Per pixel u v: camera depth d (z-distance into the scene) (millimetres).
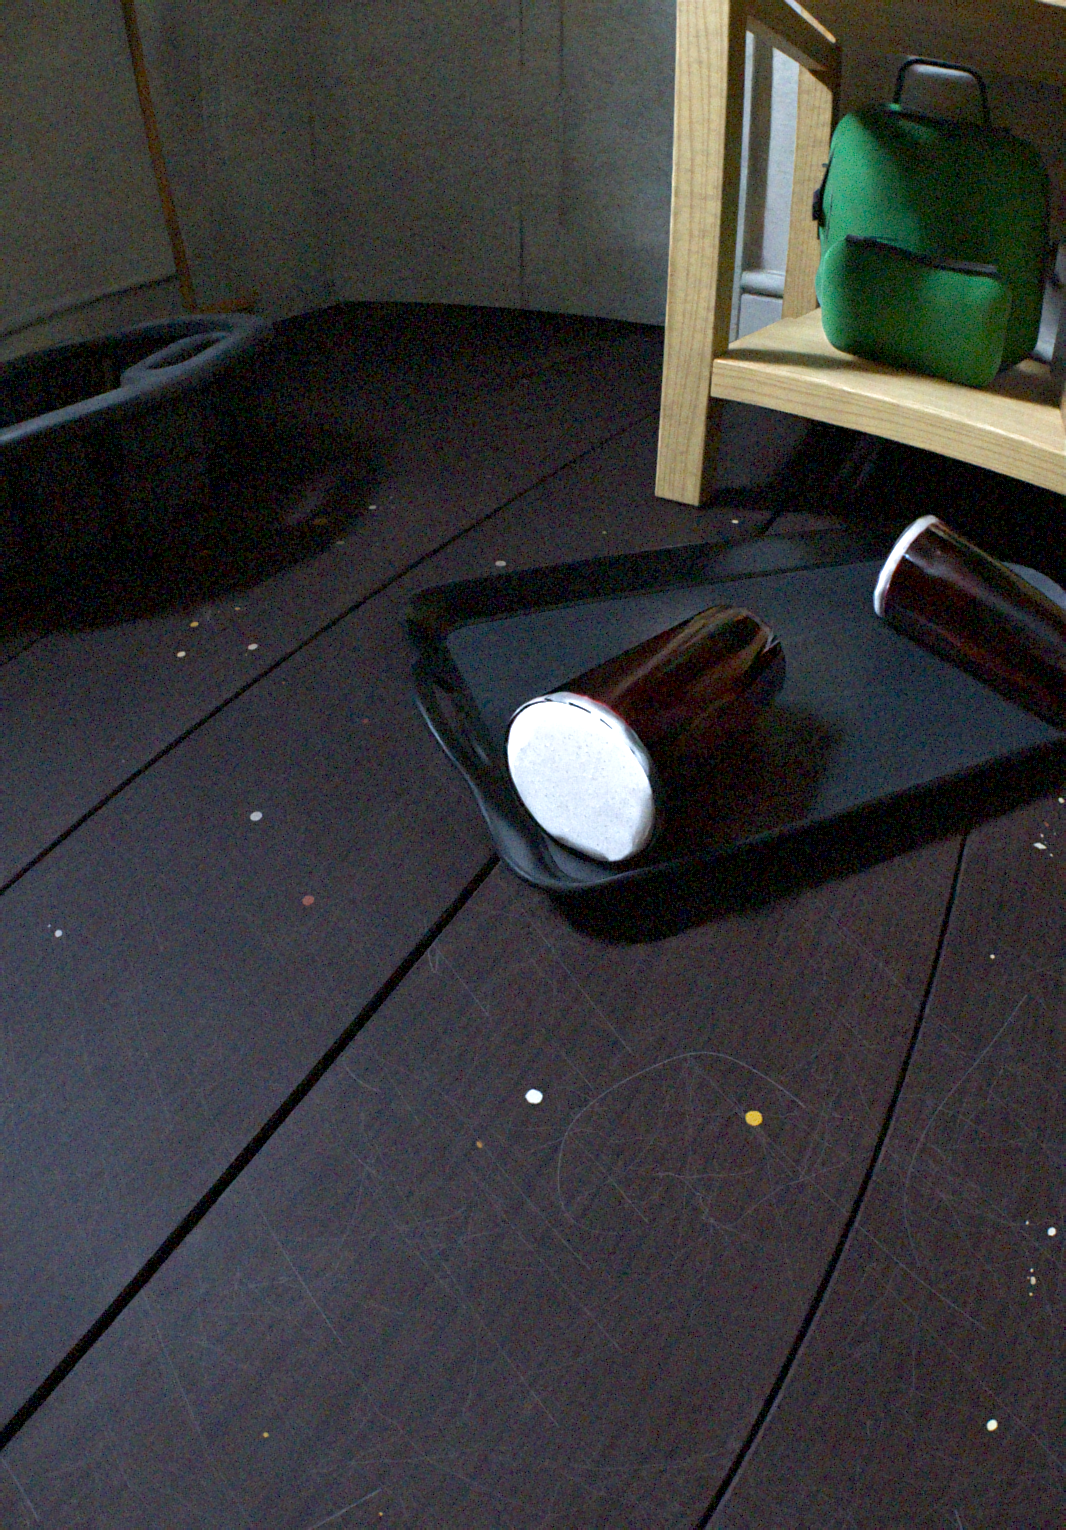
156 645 547
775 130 801
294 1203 268
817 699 489
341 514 701
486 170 1243
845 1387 210
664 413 669
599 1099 305
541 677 503
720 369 619
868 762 446
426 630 524
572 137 1146
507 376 1046
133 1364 210
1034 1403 191
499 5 1006
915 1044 320
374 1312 237
